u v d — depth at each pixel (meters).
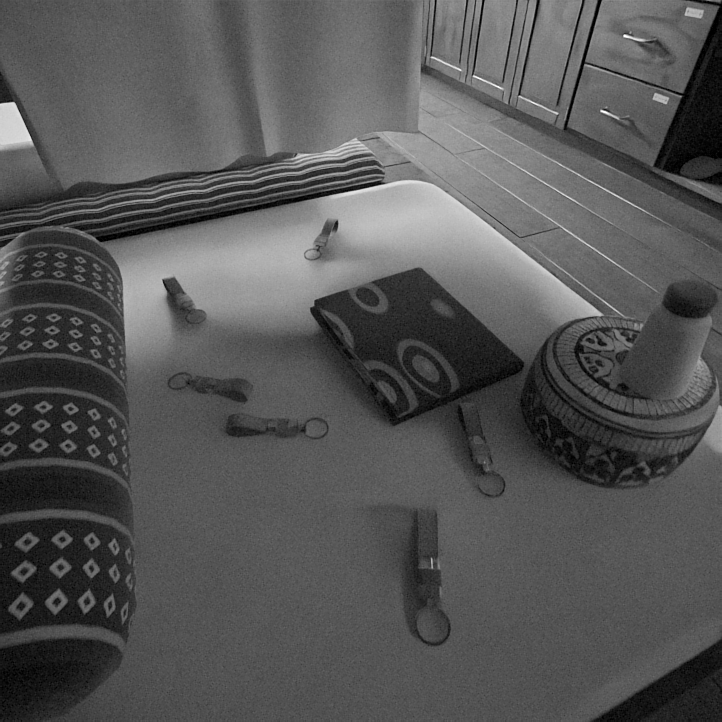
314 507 0.509
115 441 0.459
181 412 0.604
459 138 2.272
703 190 1.673
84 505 0.381
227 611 0.437
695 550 0.466
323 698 0.387
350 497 0.517
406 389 0.595
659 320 0.439
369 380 0.623
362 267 0.830
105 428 0.456
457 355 0.636
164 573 0.462
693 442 0.483
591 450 0.497
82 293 0.571
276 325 0.722
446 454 0.555
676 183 1.793
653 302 1.368
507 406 0.605
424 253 0.860
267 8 0.790
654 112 1.730
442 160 2.093
